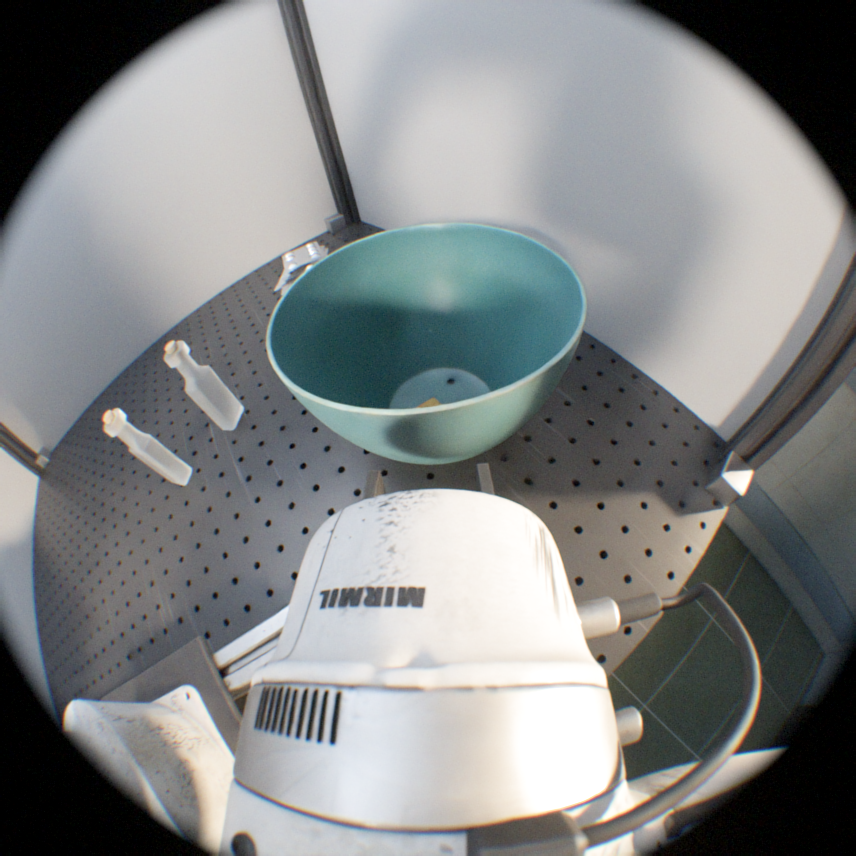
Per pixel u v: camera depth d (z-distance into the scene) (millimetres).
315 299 220
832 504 452
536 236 276
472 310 267
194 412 322
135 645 180
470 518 76
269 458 273
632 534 198
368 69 235
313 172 437
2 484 214
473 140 241
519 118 188
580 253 249
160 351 419
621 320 258
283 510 244
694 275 171
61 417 353
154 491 270
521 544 72
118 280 330
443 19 130
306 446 274
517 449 247
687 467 215
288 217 471
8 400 236
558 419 256
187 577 218
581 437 245
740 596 776
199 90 210
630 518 204
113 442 325
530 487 229
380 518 78
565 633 55
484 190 282
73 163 146
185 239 376
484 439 157
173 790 54
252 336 379
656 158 133
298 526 235
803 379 110
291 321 199
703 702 605
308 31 206
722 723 518
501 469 240
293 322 202
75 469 315
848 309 62
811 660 461
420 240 235
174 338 430
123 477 288
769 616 681
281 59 241
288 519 239
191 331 427
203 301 469
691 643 750
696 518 193
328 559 72
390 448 157
